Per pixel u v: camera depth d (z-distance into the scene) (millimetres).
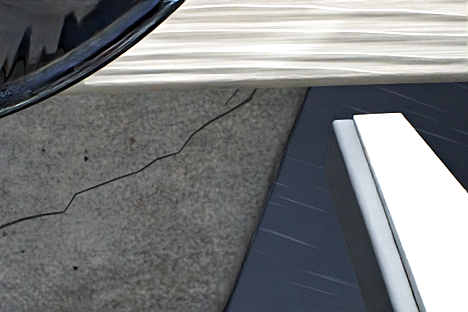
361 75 267
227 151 1134
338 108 1117
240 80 266
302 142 1123
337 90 1113
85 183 1133
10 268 1148
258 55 264
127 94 1116
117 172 1132
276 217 1138
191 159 1134
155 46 262
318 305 1161
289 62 265
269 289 1154
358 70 266
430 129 1127
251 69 265
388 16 264
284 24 263
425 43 266
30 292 1155
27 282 1152
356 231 107
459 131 1129
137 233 1147
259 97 1124
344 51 265
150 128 1125
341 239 1147
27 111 1114
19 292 1154
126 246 1150
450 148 1133
